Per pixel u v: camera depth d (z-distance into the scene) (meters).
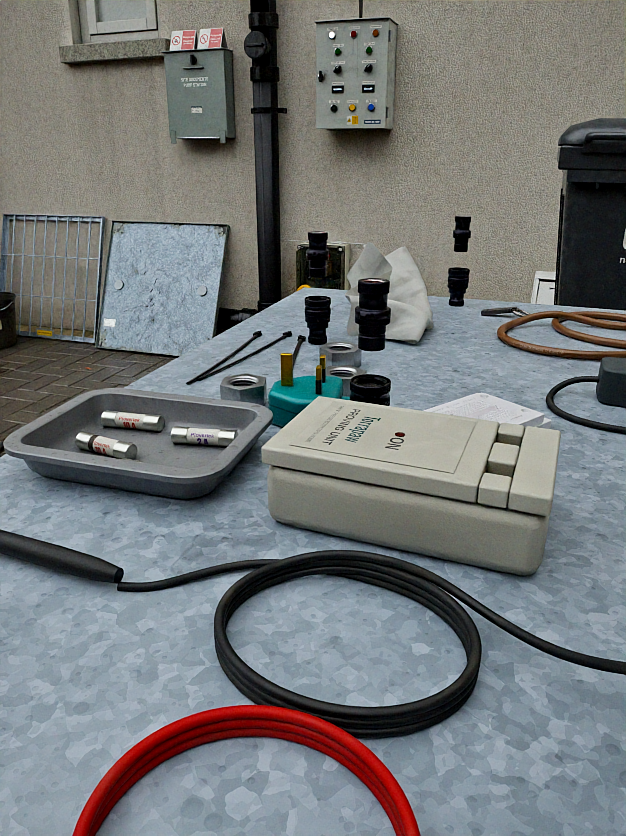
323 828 0.168
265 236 3.008
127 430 0.399
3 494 0.332
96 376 2.957
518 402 0.454
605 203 1.536
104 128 3.206
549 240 2.730
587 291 1.636
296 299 0.763
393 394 0.468
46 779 0.180
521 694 0.210
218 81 2.836
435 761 0.187
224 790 0.178
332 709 0.191
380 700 0.208
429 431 0.303
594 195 1.536
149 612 0.248
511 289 2.859
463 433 0.301
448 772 0.183
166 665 0.222
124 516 0.313
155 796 0.176
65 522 0.307
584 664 0.201
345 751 0.182
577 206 1.561
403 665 0.222
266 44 2.652
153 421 0.392
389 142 2.795
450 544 0.270
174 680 0.216
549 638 0.234
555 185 2.649
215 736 0.192
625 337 0.612
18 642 0.232
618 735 0.194
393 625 0.241
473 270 2.883
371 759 0.175
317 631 0.238
